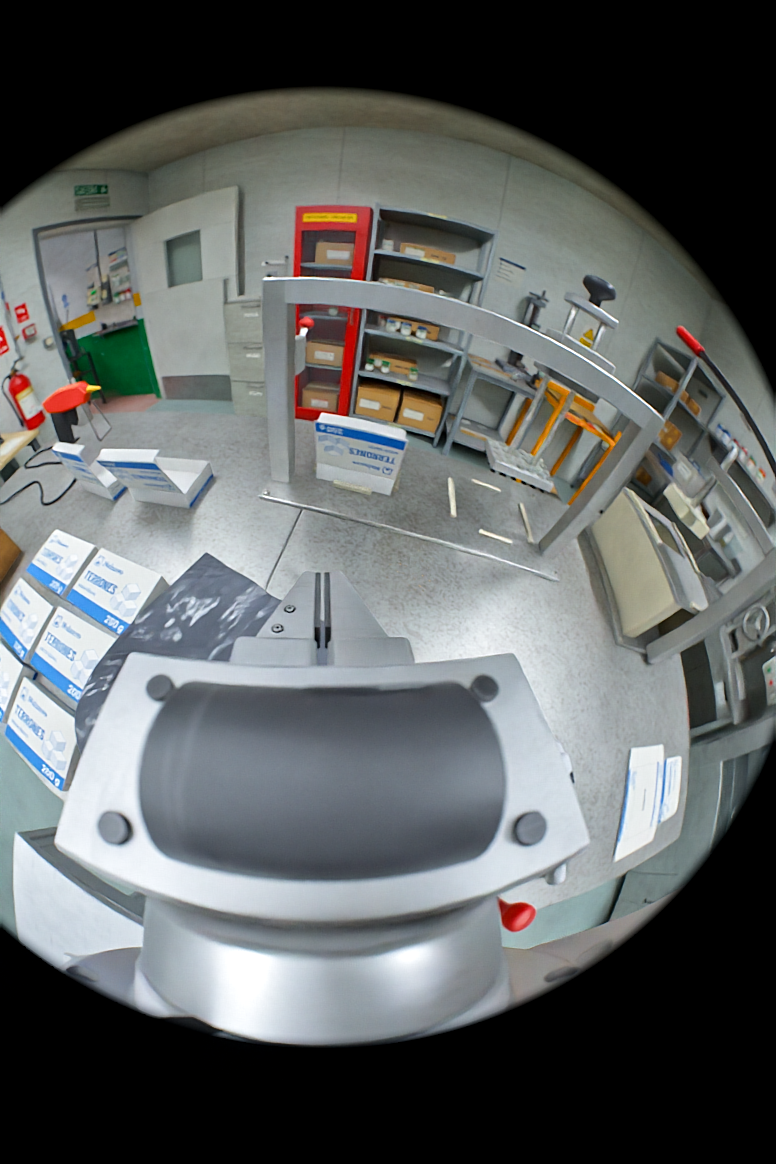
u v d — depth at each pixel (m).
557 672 0.278
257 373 1.767
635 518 0.305
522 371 1.433
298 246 1.016
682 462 0.820
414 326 1.490
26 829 0.426
